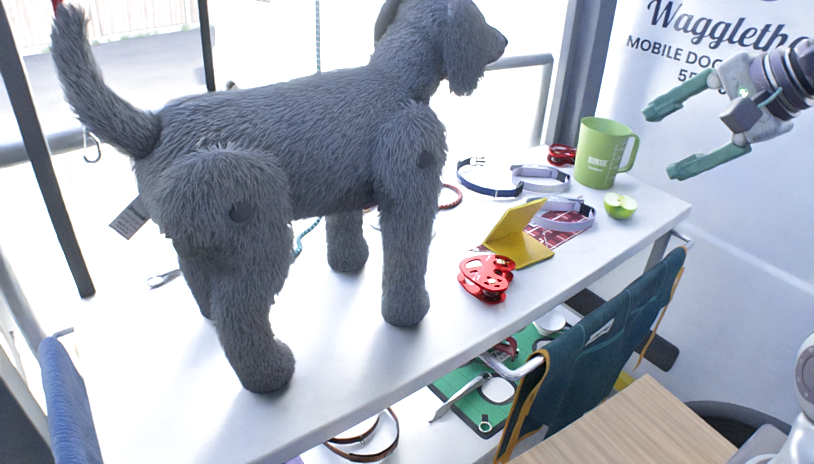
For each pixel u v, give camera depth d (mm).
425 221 621
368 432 1093
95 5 9714
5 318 2045
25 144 584
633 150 1138
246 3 3483
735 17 1064
